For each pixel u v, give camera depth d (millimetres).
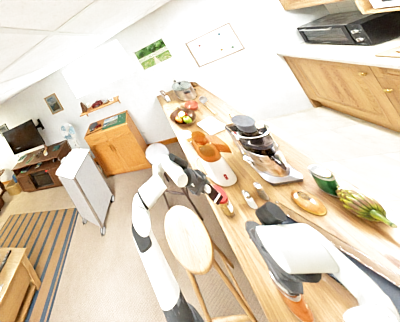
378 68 1024
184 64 1991
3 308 1222
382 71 1017
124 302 1113
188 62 1971
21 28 310
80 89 2872
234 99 1875
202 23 1843
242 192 694
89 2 384
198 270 742
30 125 2668
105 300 1171
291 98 1692
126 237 1468
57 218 2082
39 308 1330
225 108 1289
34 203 2615
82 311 1182
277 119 1726
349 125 1346
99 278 1303
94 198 1686
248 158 791
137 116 2341
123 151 2083
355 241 491
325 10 1486
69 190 1781
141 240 498
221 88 1900
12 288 1318
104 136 2129
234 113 1194
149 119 2286
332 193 586
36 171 2753
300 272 279
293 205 625
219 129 1115
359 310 223
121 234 1513
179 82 1764
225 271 1006
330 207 574
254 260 557
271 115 1780
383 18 1069
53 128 2972
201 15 1832
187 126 1332
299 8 1543
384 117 1139
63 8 331
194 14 1854
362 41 1147
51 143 3064
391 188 961
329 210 569
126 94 2336
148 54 2118
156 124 2263
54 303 1311
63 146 2714
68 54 1285
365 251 469
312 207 581
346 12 1317
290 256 286
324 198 600
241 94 1841
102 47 2328
